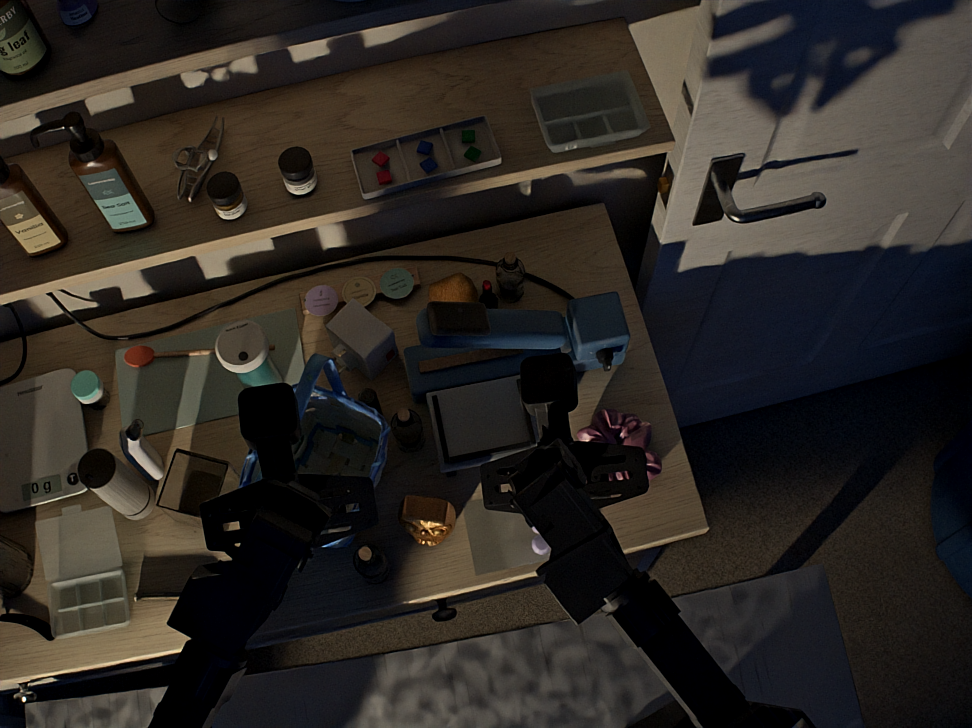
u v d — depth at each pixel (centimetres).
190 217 104.6
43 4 81.4
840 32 99.3
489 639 123.2
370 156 106.2
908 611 195.9
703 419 211.9
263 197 105.1
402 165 105.6
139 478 127.5
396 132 107.5
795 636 121.2
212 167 107.0
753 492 208.0
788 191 128.4
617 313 129.6
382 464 126.9
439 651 122.9
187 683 74.2
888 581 198.7
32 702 130.0
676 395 193.4
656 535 127.3
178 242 103.4
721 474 210.0
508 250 144.4
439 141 106.6
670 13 114.1
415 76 110.5
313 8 79.0
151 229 104.3
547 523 78.8
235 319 142.1
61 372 138.2
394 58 111.4
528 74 109.9
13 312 135.7
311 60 108.5
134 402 137.6
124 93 105.5
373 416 122.7
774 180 125.3
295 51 106.5
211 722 75.7
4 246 104.5
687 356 175.4
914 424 211.9
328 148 107.1
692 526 127.5
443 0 79.1
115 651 124.1
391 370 138.0
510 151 105.9
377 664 122.6
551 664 121.6
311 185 103.8
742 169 120.7
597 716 118.8
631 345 137.8
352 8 78.8
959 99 116.6
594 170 142.3
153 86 105.8
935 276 168.7
